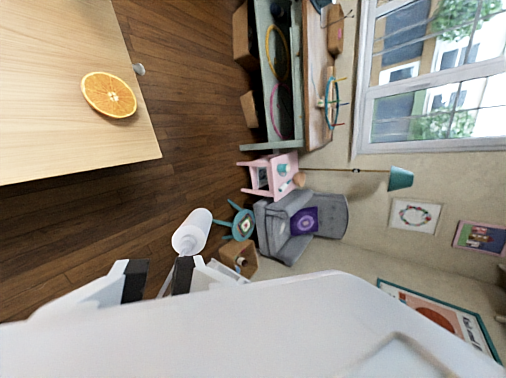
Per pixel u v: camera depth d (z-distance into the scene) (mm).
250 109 1549
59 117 252
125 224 954
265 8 1181
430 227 1417
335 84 1282
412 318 61
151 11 945
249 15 1558
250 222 1477
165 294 1190
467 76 1081
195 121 1234
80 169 275
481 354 50
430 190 1340
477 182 1172
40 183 699
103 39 280
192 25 1140
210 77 1295
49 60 239
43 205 712
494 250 1231
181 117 1147
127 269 74
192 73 1176
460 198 1251
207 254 1459
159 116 1036
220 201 1515
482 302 1194
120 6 839
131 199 964
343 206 1667
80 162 274
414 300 1259
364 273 1545
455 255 1384
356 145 1555
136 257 1017
